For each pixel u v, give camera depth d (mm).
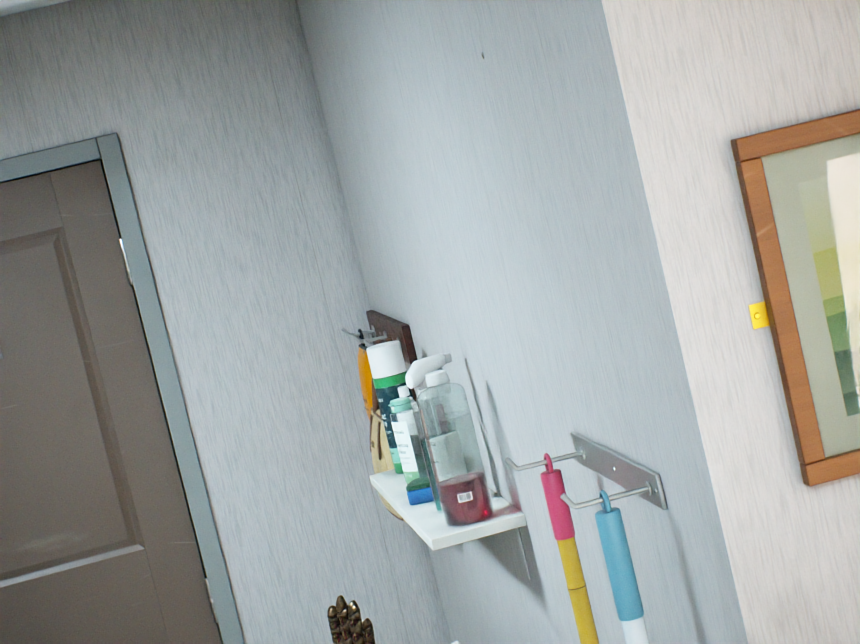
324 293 4398
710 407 1949
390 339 3904
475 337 3121
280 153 4368
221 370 4370
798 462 1966
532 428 2832
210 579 4378
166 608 4378
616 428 2305
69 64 4288
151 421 4354
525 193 2480
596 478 2484
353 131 3951
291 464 4404
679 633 2249
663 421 2081
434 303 3457
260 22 4348
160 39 4316
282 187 4372
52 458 4324
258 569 4404
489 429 3209
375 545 4442
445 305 3340
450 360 3259
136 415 4348
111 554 4356
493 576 3571
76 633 4350
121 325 4334
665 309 1963
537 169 2378
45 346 4310
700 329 1944
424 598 4465
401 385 3674
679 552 2154
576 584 2488
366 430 4427
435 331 3527
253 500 4395
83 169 4305
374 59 3441
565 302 2408
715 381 1949
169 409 4347
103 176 4313
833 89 1953
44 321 4308
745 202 1935
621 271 2099
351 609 3480
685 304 1940
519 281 2658
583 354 2381
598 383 2340
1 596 4321
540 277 2517
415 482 3384
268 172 4366
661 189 1931
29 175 4300
